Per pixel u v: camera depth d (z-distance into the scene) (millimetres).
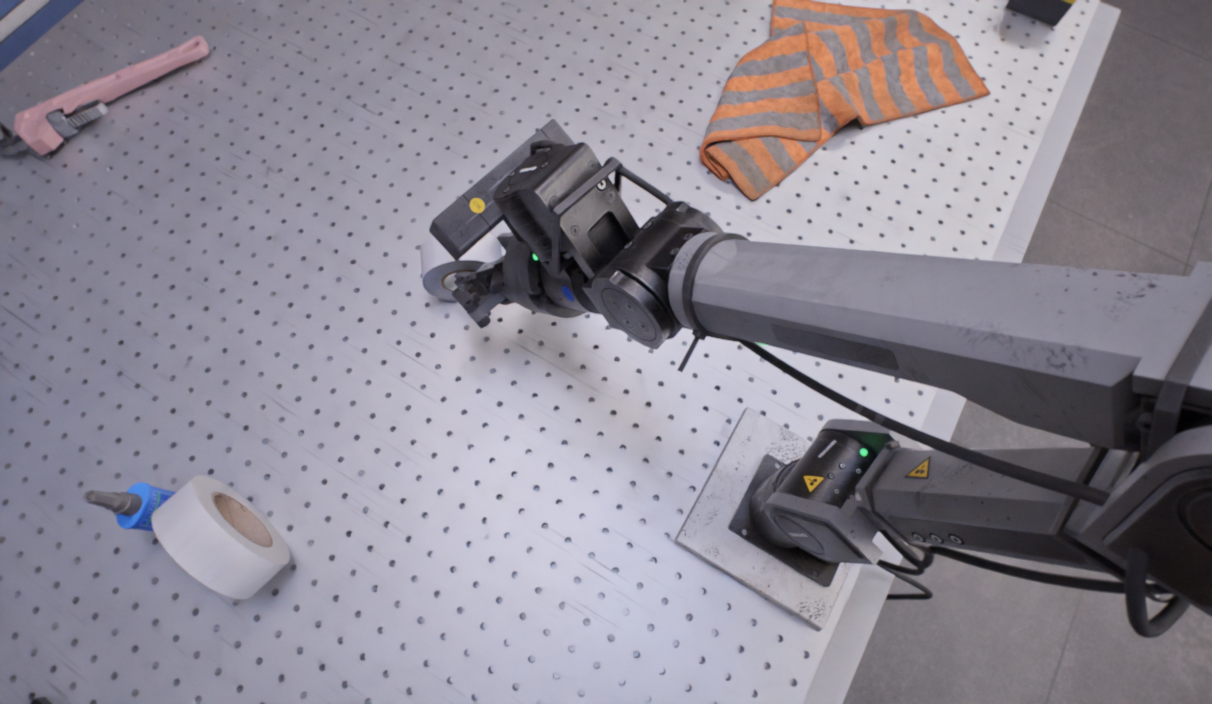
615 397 606
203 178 700
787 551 536
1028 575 294
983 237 667
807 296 263
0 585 548
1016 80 744
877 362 247
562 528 563
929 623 1289
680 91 739
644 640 530
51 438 595
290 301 645
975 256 659
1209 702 1232
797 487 419
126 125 727
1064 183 1671
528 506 570
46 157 712
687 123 723
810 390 608
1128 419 202
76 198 692
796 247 291
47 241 672
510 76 749
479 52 763
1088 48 765
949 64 745
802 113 703
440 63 757
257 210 684
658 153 708
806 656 531
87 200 691
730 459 570
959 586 1314
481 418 599
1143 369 168
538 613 538
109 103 739
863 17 775
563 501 572
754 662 523
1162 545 183
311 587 546
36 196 693
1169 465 162
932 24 766
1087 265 1583
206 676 521
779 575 534
